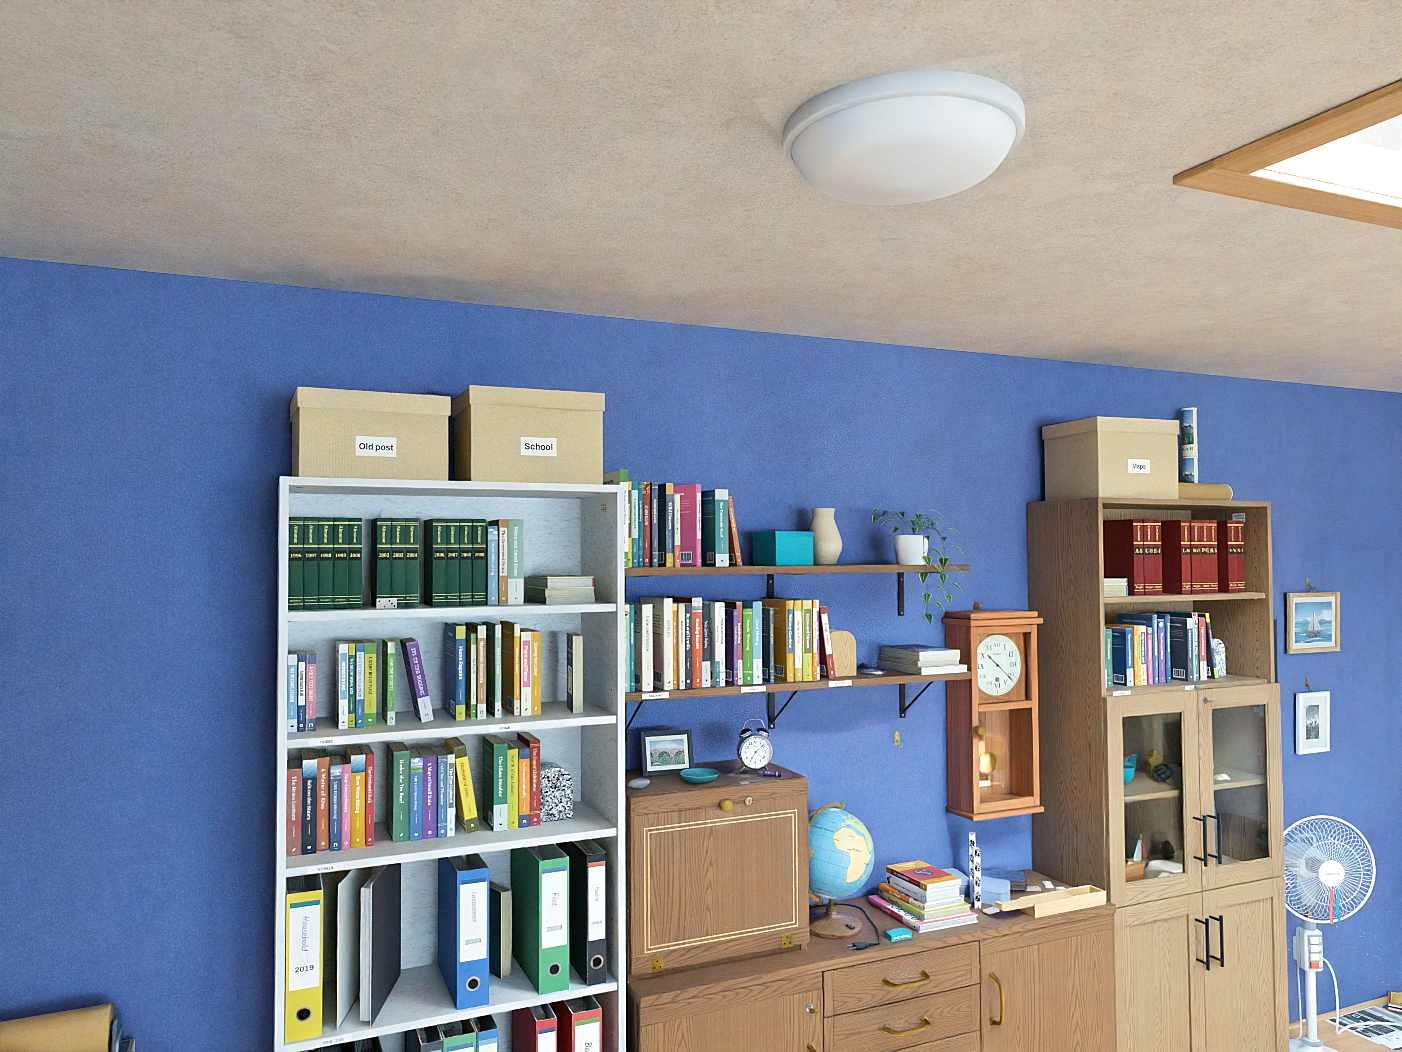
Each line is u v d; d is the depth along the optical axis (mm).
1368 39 1331
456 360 2656
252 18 1262
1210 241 2184
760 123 1572
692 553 2759
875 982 2688
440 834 2389
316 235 2108
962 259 2303
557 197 1891
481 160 1713
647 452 2870
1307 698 3950
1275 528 3936
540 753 2702
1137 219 2036
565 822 2518
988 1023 2836
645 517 2660
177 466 2381
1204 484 3519
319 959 2193
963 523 3320
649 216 1999
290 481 2173
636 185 1832
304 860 2218
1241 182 1790
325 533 2299
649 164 1734
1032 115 1551
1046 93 1477
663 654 2660
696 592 2919
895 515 3109
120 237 2118
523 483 2382
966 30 1298
